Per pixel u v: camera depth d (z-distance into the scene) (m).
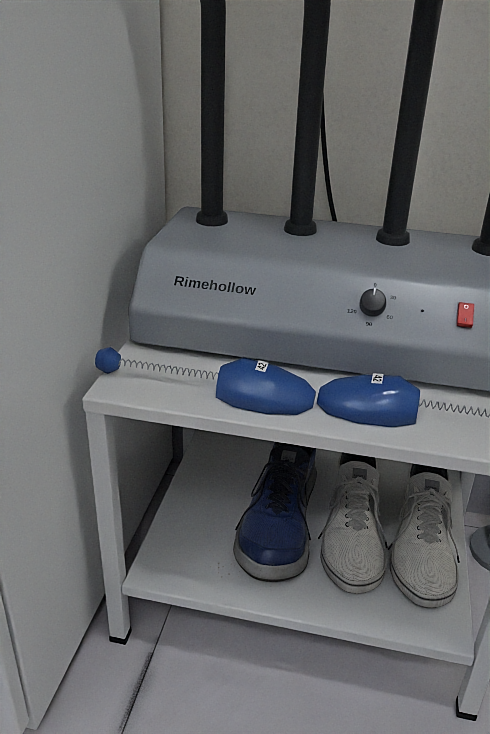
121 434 1.051
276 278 0.864
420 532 1.001
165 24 0.990
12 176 0.646
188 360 0.886
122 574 0.973
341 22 0.939
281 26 0.958
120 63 0.854
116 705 0.953
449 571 0.956
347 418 0.779
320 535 1.030
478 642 0.886
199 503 1.120
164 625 1.069
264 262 0.874
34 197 0.691
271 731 0.928
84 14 0.742
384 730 0.934
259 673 1.003
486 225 0.902
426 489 1.039
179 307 0.867
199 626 1.069
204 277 0.877
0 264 0.646
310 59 0.842
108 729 0.923
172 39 0.998
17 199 0.660
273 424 0.771
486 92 0.944
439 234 0.975
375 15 0.926
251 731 0.927
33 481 0.778
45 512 0.821
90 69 0.775
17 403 0.716
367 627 0.922
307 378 0.857
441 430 0.771
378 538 1.009
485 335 0.808
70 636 0.958
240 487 1.157
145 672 0.998
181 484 1.158
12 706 0.813
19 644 0.801
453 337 0.812
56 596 0.890
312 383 0.847
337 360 0.847
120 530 0.936
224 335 0.864
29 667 0.838
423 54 0.813
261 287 0.863
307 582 0.986
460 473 1.214
